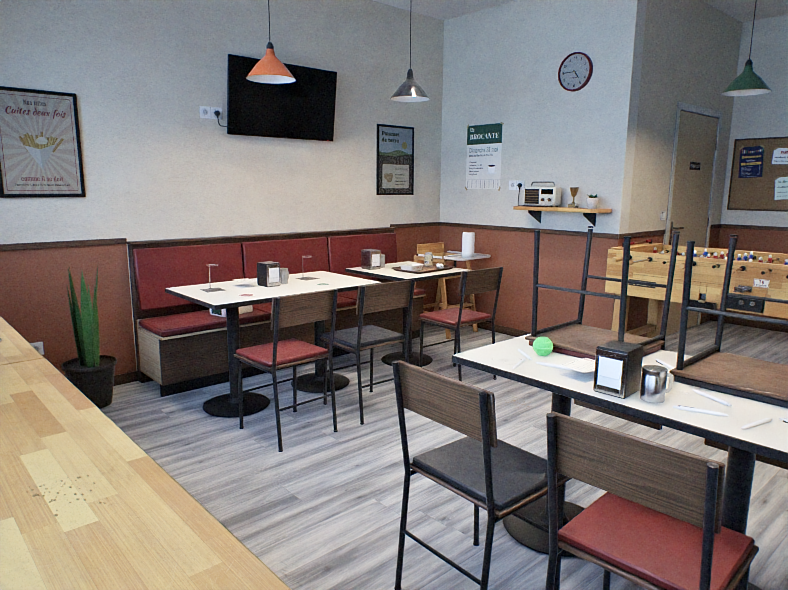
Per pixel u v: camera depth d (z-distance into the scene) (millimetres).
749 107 5708
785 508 2568
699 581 1375
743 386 1794
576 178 4825
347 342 3461
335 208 5121
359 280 4006
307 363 4613
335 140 5018
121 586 654
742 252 4370
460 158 5722
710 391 1865
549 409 3693
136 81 3885
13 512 800
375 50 5166
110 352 4021
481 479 1847
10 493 849
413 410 1899
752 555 1517
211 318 4074
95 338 3630
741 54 5705
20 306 3621
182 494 849
